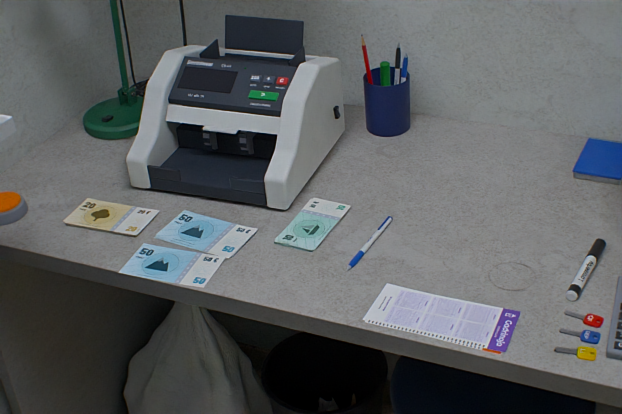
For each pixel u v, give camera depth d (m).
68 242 1.496
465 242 1.417
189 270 1.409
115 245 1.479
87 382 1.984
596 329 1.234
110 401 2.075
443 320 1.270
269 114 1.551
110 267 1.431
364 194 1.549
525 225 1.442
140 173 1.587
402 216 1.488
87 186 1.637
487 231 1.437
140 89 1.909
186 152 1.650
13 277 1.717
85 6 1.840
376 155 1.652
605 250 1.375
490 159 1.613
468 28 1.642
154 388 1.924
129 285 1.425
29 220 1.559
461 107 1.728
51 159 1.727
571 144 1.634
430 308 1.293
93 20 1.869
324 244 1.440
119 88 1.960
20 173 1.692
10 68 1.680
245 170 1.583
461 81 1.701
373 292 1.333
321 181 1.593
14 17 1.668
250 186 1.517
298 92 1.528
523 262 1.366
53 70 1.785
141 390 1.934
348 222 1.485
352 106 1.815
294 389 2.019
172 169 1.560
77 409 1.967
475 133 1.692
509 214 1.470
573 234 1.414
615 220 1.436
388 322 1.275
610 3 1.518
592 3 1.530
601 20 1.538
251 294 1.350
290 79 1.563
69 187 1.638
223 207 1.548
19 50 1.693
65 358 1.900
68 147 1.761
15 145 1.724
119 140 1.769
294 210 1.525
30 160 1.730
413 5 1.662
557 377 1.174
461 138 1.680
